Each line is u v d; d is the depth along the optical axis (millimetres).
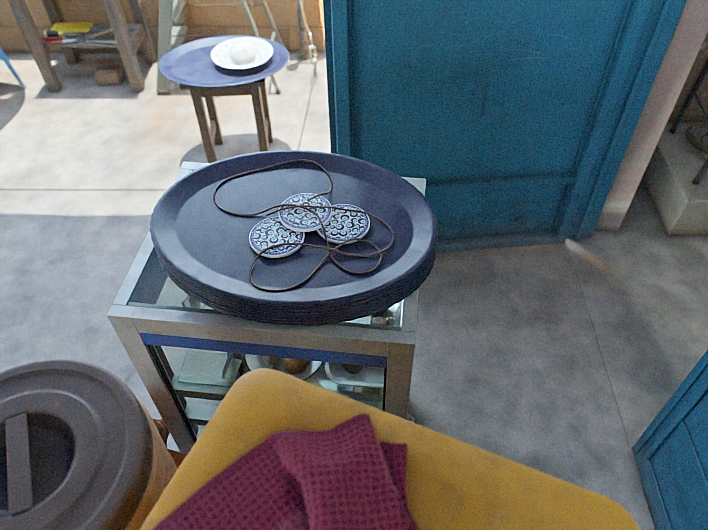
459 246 2329
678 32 1800
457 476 624
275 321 990
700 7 1742
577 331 2105
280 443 639
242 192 1159
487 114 1920
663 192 2459
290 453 616
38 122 2993
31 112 3053
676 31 1798
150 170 2730
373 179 1175
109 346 2082
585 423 1870
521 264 2320
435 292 2230
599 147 2073
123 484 681
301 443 629
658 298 2201
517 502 605
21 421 735
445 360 2030
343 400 685
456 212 2237
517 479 621
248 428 662
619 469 1770
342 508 568
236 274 1017
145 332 1062
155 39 3384
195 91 2396
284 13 3259
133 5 3120
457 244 2320
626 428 1857
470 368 2008
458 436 1845
